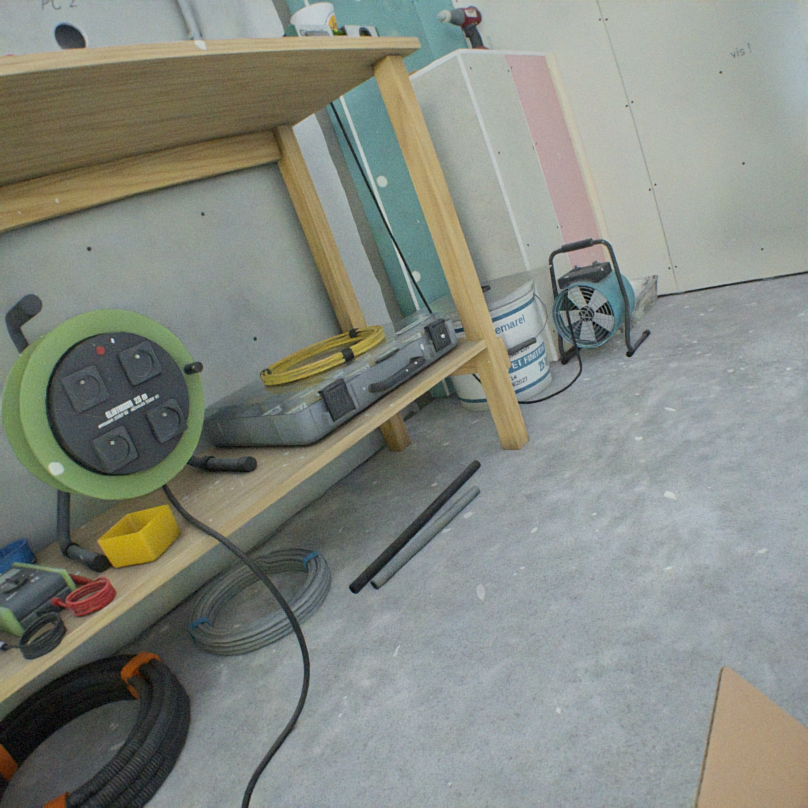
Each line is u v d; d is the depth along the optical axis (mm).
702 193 1766
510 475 1179
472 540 1003
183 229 1179
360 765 627
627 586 754
